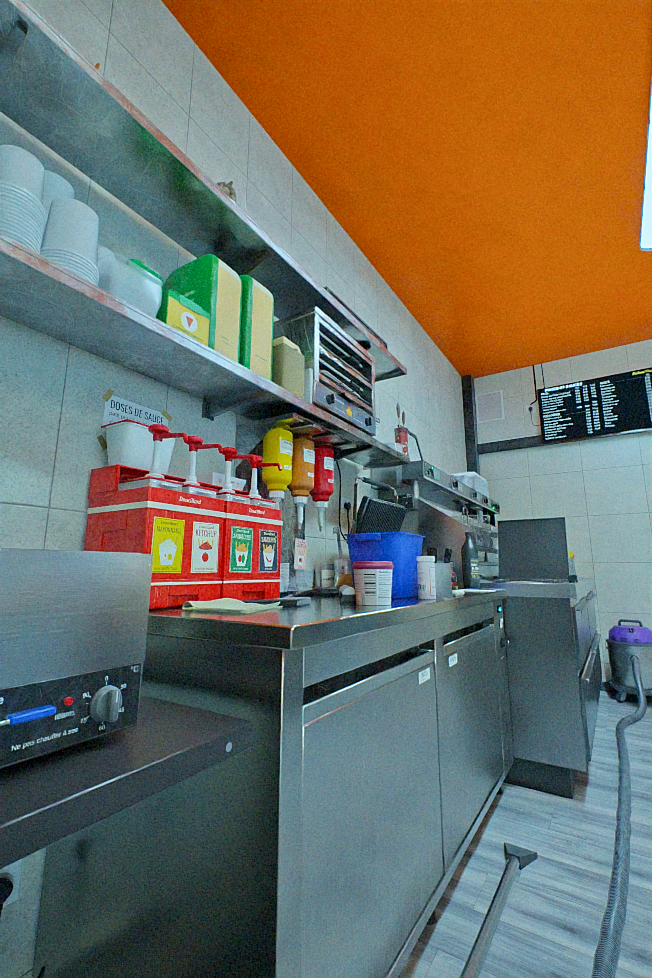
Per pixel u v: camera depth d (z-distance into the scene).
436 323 3.656
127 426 1.157
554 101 1.926
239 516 1.272
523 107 1.951
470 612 1.688
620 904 1.258
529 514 4.190
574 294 3.269
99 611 0.571
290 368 1.535
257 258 1.542
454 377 4.424
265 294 1.483
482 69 1.803
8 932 0.937
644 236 2.636
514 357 4.235
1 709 0.471
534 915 1.273
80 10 1.309
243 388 1.436
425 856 1.135
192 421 1.507
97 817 0.458
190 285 1.324
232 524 1.249
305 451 1.734
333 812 0.821
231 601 1.118
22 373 1.073
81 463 1.171
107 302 0.953
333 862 0.805
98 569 0.576
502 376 4.545
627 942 1.181
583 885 1.395
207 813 0.772
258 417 1.708
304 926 0.721
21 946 0.953
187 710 0.709
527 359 4.275
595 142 2.110
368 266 2.903
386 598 1.177
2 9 0.878
